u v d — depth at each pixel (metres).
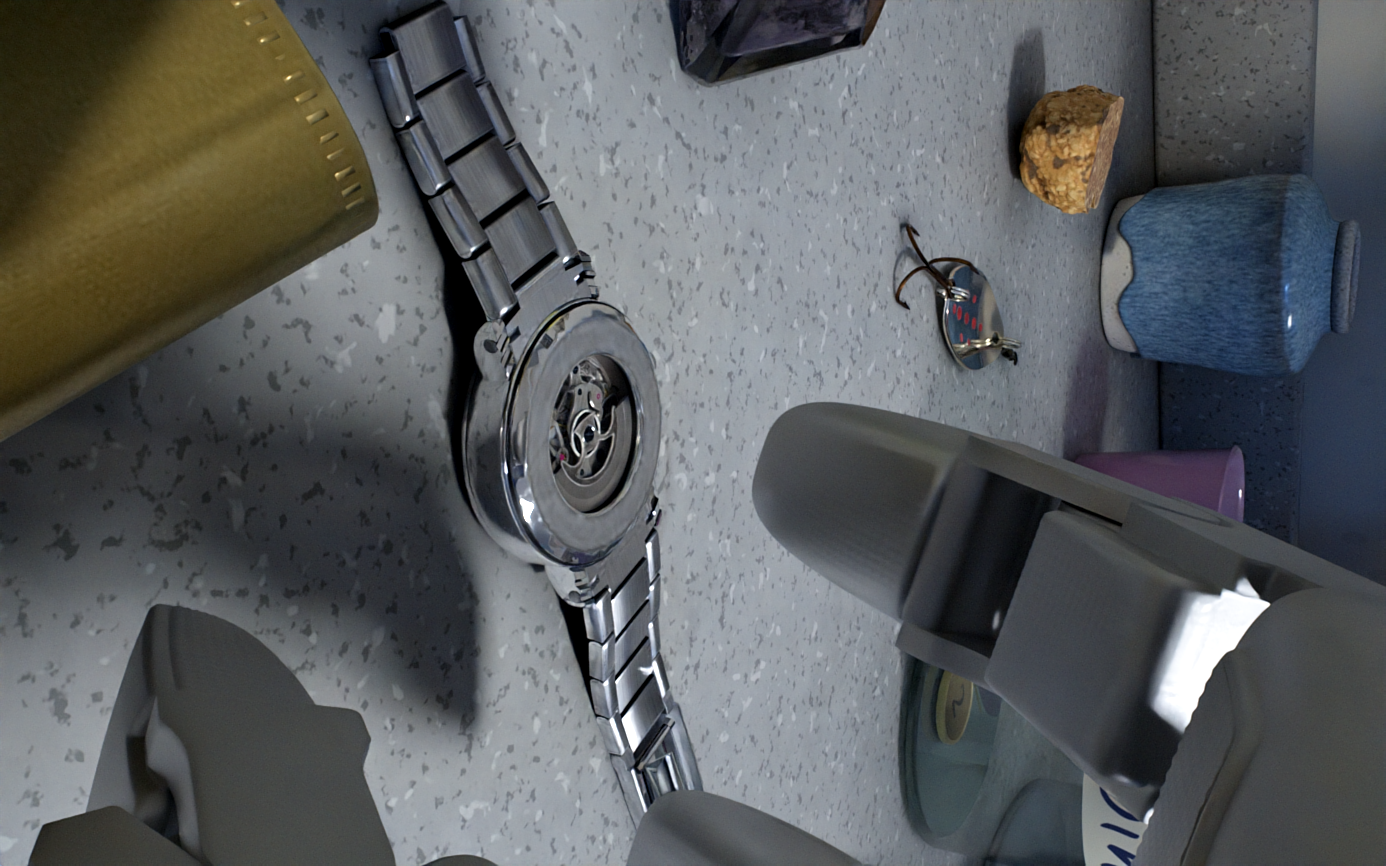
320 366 0.163
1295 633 0.087
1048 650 0.128
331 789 0.084
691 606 0.249
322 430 0.164
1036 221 0.423
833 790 0.316
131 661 0.103
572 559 0.196
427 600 0.184
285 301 0.157
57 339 0.100
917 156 0.329
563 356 0.188
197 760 0.082
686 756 0.247
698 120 0.236
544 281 0.186
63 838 0.070
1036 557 0.134
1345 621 0.086
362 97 0.165
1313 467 0.621
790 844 0.169
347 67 0.163
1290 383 0.586
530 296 0.184
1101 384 0.518
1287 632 0.088
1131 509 0.130
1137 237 0.492
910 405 0.339
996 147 0.382
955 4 0.344
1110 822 0.327
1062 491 0.141
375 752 0.177
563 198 0.203
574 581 0.200
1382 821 0.062
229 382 0.151
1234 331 0.477
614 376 0.207
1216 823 0.076
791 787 0.295
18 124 0.097
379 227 0.170
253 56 0.104
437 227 0.179
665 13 0.224
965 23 0.351
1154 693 0.116
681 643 0.247
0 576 0.129
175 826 0.087
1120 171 0.516
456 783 0.193
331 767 0.087
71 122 0.098
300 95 0.105
